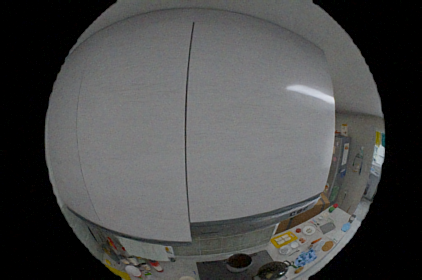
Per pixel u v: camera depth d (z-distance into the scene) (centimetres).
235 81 38.7
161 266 65.3
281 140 43.9
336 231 72.3
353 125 194.9
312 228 99.4
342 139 190.0
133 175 36.6
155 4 25.4
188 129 38.1
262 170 43.9
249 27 37.4
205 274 63.4
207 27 34.7
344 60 40.4
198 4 30.5
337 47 32.9
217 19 35.1
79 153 31.3
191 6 31.5
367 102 80.7
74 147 30.4
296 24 33.3
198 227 42.7
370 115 126.0
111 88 32.0
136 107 34.6
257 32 37.7
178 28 33.1
